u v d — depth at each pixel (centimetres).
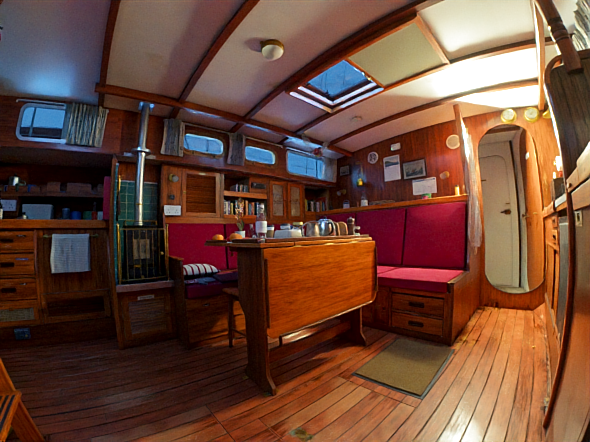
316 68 151.6
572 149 57.9
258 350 112.0
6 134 111.6
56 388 84.7
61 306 136.5
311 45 133.5
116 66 125.2
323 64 146.8
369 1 97.6
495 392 85.9
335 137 277.9
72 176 183.8
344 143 296.5
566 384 46.4
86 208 192.7
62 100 137.6
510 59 119.6
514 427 62.3
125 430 71.0
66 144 143.1
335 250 130.5
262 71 157.0
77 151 150.7
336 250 131.0
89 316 148.7
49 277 132.2
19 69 94.2
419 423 78.1
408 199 269.1
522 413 67.8
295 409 94.3
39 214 152.4
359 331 158.4
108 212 145.5
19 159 142.1
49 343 126.5
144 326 154.6
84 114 147.8
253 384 114.0
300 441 75.1
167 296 166.9
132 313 149.6
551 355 93.7
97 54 110.4
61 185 177.1
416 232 218.0
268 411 92.9
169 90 162.4
